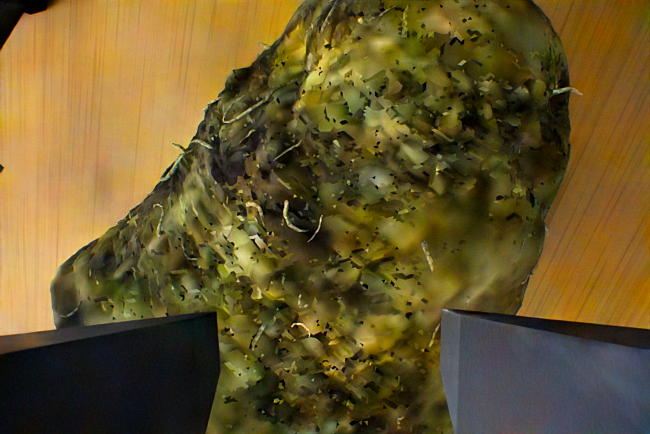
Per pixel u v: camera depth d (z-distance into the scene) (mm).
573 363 55
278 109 126
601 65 159
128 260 134
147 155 203
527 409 65
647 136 164
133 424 69
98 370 61
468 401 83
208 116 142
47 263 233
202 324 91
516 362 67
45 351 53
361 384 130
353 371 128
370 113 117
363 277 123
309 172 120
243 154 126
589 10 155
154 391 74
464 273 122
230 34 179
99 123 202
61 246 228
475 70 118
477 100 117
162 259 130
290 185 119
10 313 249
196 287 127
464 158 117
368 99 118
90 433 60
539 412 63
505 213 121
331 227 120
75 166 211
